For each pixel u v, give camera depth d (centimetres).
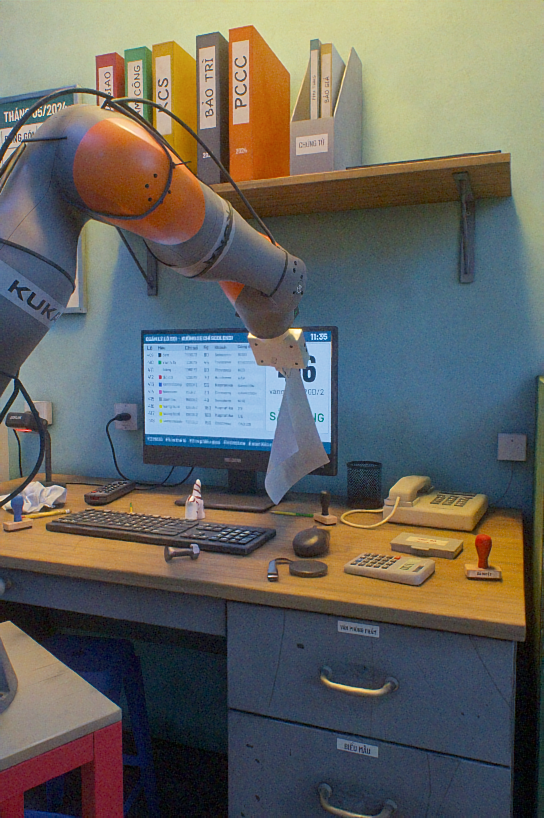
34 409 85.4
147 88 144.0
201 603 103.0
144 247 176.5
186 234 89.9
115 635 184.9
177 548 116.0
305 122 131.9
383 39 150.1
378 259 154.2
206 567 105.4
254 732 99.5
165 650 183.5
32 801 160.4
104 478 184.0
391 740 91.8
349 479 160.6
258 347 132.1
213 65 137.4
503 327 145.3
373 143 152.6
